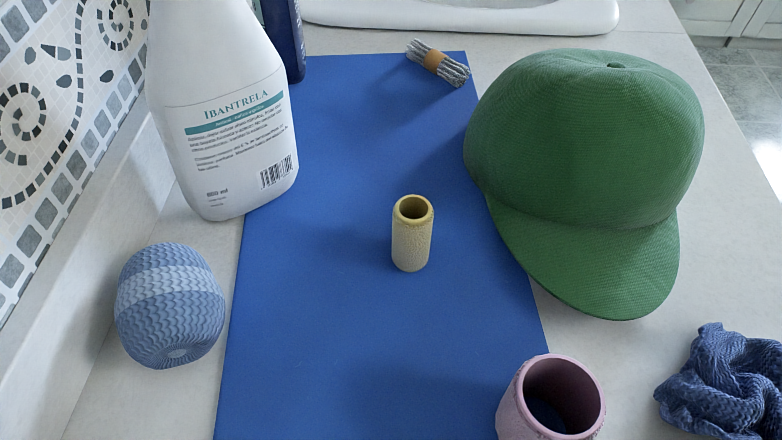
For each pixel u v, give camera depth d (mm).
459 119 487
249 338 345
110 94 368
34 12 290
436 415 313
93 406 320
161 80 307
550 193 367
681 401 314
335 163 450
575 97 343
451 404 318
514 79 386
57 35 310
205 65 306
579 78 348
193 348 324
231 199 384
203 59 304
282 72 351
